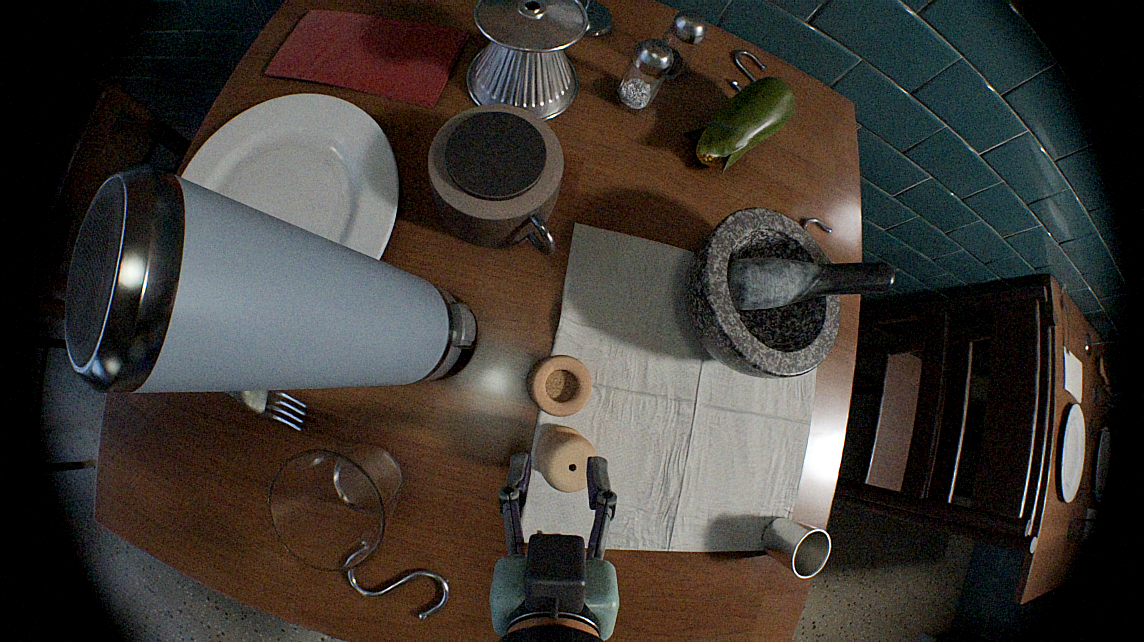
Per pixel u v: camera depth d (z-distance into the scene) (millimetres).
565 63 346
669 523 341
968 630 1209
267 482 277
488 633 297
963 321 1035
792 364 295
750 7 398
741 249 337
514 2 277
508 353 334
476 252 339
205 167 277
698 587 339
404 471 304
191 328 92
